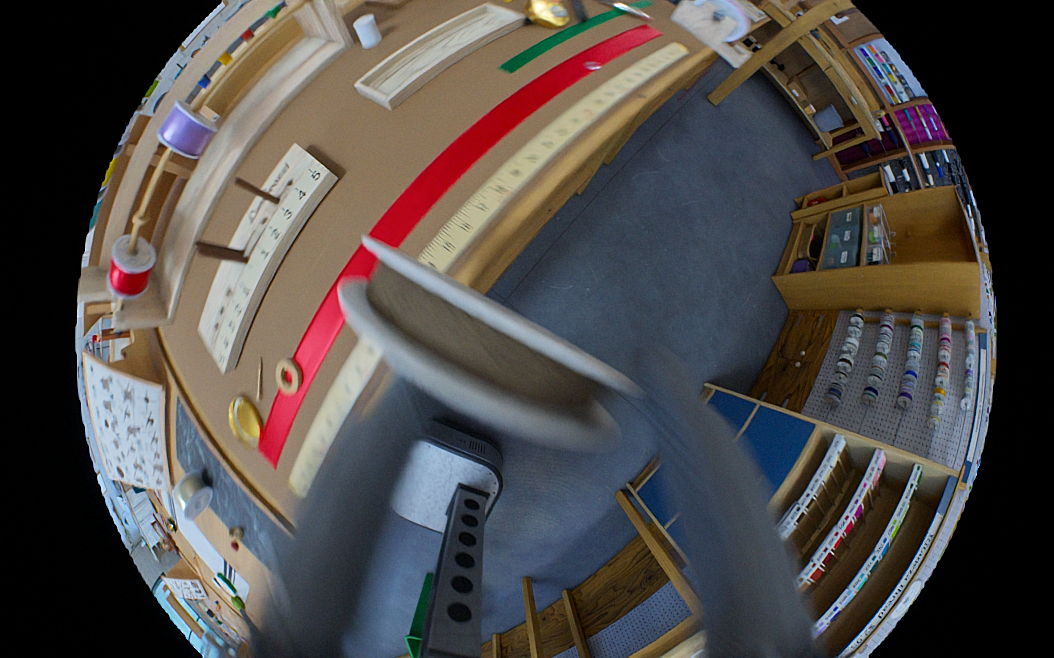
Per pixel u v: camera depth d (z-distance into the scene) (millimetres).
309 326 228
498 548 1235
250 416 220
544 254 1146
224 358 190
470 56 221
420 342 75
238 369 214
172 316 173
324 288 228
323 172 195
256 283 193
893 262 610
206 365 202
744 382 1353
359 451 52
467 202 236
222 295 184
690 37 252
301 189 192
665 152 1180
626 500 1192
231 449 215
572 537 1284
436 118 227
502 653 1132
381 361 242
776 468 667
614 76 246
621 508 1306
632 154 1158
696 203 1223
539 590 1301
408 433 70
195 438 229
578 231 1156
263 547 261
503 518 1221
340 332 234
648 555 1166
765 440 782
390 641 1217
